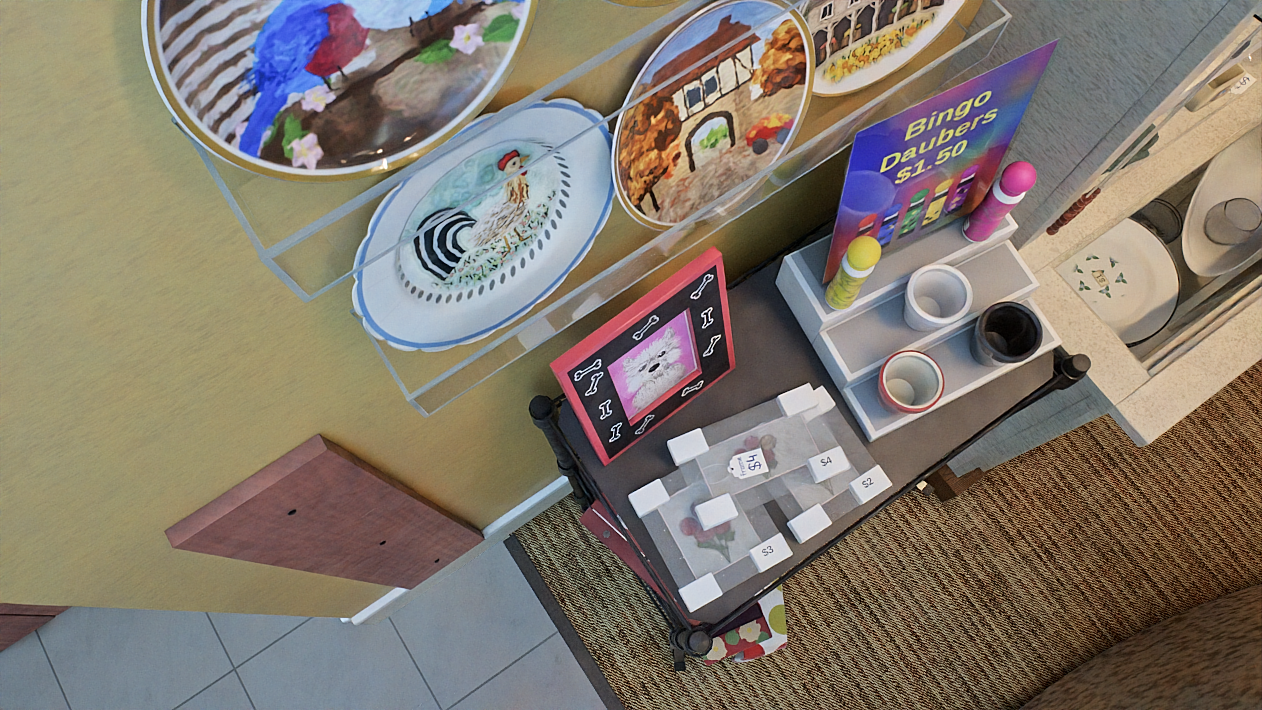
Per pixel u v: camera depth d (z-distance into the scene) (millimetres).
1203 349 1115
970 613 1752
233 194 445
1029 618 1747
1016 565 1779
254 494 834
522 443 1336
